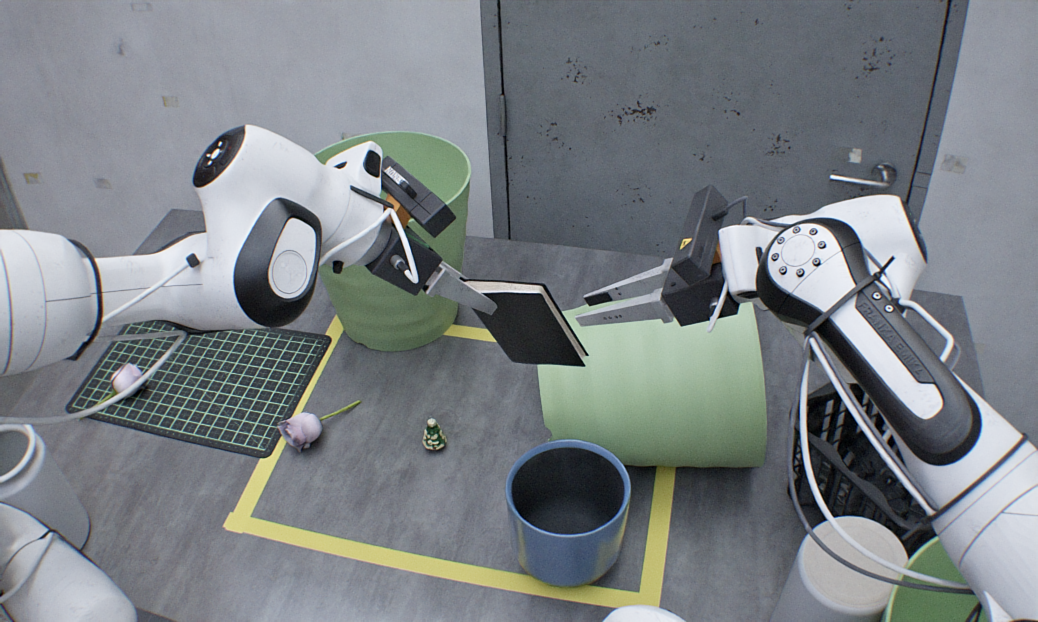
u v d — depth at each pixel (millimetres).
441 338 1552
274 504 1277
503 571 1181
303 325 1591
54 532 747
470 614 1129
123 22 1767
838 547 937
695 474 1300
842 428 1268
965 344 1488
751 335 1119
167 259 766
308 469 1330
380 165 861
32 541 725
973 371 1433
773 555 1178
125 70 1859
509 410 1416
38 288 538
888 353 609
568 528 1221
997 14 1292
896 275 736
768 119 1574
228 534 1232
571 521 1227
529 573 1133
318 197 770
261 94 1820
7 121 2065
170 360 1523
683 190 1729
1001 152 1463
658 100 1611
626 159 1716
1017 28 1295
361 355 1525
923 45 1382
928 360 589
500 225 1903
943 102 1439
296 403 1435
